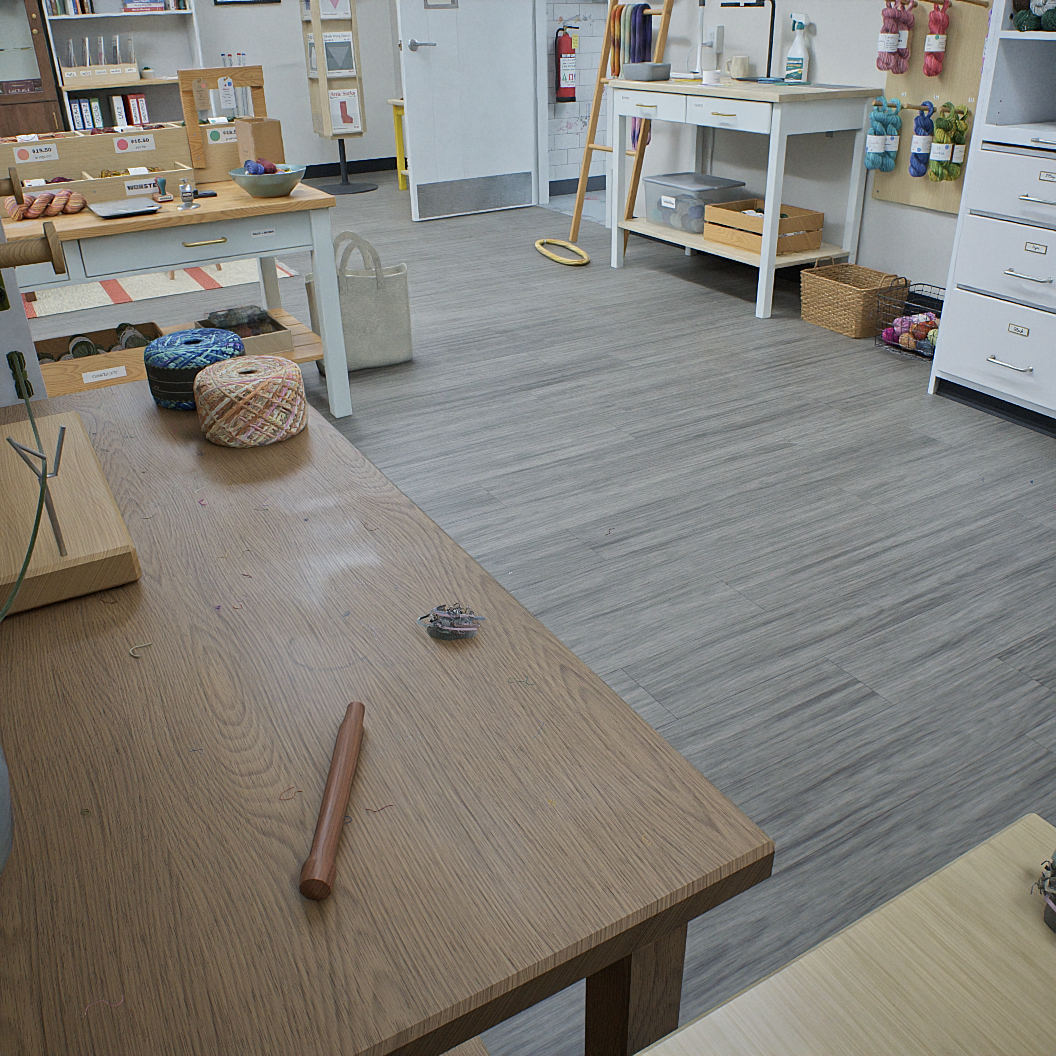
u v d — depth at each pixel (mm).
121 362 2762
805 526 2353
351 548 783
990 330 2852
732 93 3686
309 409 1061
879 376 3286
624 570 2189
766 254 3793
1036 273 2674
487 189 6018
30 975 434
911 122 3633
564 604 2070
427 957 442
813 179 4164
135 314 4197
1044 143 2519
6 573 688
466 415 3043
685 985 1252
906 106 3444
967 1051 342
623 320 3927
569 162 6555
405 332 3460
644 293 4291
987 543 2260
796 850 1451
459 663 643
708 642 1935
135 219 2514
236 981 431
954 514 2391
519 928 455
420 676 631
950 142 3375
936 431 2856
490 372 3398
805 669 1848
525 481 2610
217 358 1052
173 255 2612
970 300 2885
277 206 2666
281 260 5049
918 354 3486
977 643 1908
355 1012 417
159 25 6632
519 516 2432
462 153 5832
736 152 4531
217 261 2679
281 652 658
